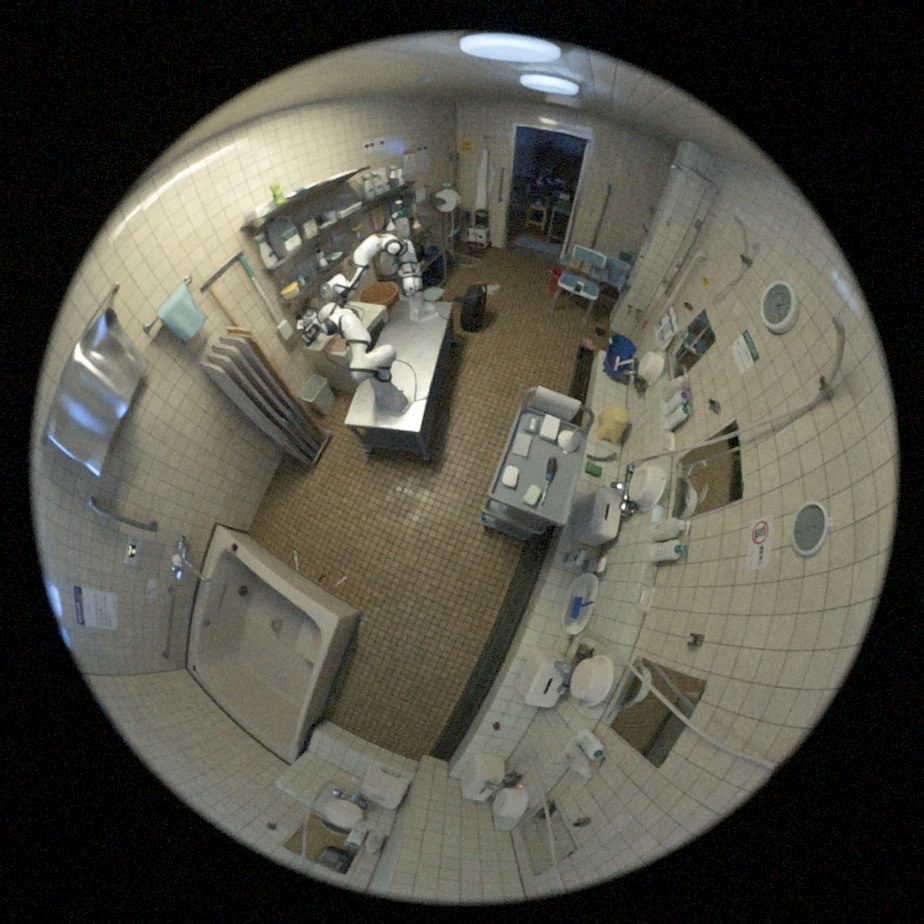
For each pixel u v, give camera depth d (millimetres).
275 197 644
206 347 938
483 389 2170
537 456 1129
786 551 346
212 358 934
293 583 1405
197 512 1190
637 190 1462
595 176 1557
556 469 1110
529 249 3108
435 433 2032
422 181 1748
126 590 531
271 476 1889
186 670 899
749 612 406
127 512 611
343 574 1675
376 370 1232
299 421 1582
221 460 1332
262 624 1660
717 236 700
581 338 2417
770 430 517
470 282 2721
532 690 1058
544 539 1835
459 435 2027
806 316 239
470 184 2218
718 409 854
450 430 2041
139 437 657
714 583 627
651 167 1060
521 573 1757
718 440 776
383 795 732
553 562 1531
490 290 2662
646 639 853
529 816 513
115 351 336
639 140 784
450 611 1608
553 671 1093
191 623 1097
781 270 287
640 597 977
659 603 896
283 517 1799
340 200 1185
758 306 523
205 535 1282
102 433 362
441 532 1786
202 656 1074
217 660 1221
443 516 1824
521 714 1186
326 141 645
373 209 1525
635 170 1218
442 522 1809
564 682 986
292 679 1507
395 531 1785
